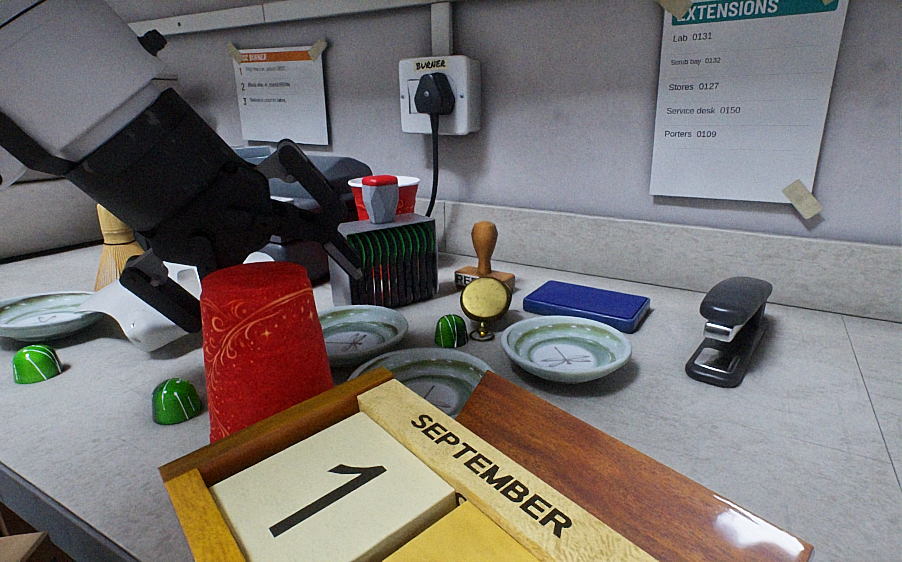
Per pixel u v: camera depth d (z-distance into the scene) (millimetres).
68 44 231
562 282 535
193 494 155
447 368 360
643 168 550
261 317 230
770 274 502
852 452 290
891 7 417
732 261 516
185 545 230
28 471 278
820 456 286
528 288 556
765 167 485
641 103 532
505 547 138
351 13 660
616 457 205
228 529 142
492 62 599
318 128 748
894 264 451
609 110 550
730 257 516
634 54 521
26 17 221
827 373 376
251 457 179
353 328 434
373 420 194
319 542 143
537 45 567
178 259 319
